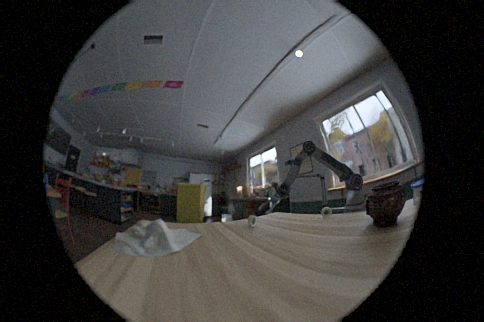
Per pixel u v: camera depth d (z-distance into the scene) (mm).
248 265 157
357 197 281
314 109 1588
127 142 2773
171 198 3484
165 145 3364
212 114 2102
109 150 2889
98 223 766
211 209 4109
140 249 132
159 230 214
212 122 2370
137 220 1976
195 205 2863
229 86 1444
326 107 1341
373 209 102
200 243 260
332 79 923
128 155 3020
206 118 2217
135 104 1399
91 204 887
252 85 1416
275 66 1037
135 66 699
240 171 4058
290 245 215
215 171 5322
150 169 3876
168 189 4053
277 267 135
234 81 1350
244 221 547
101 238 496
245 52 881
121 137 2372
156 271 93
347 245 104
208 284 96
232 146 3676
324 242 168
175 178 4210
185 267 133
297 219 452
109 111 1225
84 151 1620
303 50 679
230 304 56
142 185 3515
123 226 1288
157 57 733
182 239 261
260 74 1204
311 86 1218
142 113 1702
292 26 407
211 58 953
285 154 2264
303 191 1729
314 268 95
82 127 1017
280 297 57
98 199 1073
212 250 224
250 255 199
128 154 3028
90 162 1980
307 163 1734
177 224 415
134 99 1276
